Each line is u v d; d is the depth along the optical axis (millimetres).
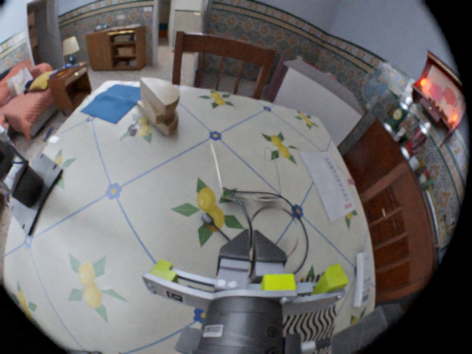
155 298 125
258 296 57
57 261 100
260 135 392
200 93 484
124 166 259
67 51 831
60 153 233
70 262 113
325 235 223
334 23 1467
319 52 1999
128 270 144
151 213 214
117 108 365
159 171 269
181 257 178
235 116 428
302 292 60
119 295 111
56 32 1349
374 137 817
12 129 716
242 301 56
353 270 157
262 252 101
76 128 291
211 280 90
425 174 319
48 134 996
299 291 62
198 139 342
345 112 668
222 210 242
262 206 257
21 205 111
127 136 309
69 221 157
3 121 513
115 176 241
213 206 244
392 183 221
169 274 89
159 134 331
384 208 588
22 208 109
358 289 111
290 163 343
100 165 247
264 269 85
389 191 588
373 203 717
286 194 282
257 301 54
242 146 352
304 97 817
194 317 114
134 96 415
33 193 137
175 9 2378
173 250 183
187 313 118
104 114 341
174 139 329
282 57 1680
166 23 4601
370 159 844
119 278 131
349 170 1080
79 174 220
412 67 398
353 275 148
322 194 292
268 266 87
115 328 65
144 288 132
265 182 295
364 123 1216
